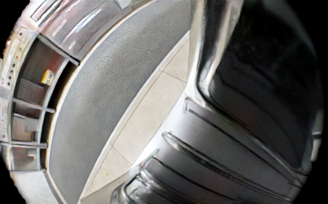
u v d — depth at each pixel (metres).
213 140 0.175
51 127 0.775
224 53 0.067
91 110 0.633
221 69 0.088
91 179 0.501
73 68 0.883
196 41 0.071
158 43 0.649
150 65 0.607
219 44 0.063
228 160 0.155
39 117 0.627
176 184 0.166
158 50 0.630
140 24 0.777
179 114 0.203
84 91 0.702
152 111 0.531
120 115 0.566
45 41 0.330
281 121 0.058
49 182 0.557
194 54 0.088
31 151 0.431
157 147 0.195
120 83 0.623
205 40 0.065
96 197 0.060
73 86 0.781
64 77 0.913
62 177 0.566
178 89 0.530
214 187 0.145
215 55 0.078
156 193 0.119
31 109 0.655
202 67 0.106
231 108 0.140
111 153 0.521
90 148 0.561
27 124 0.402
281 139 0.072
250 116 0.112
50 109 0.689
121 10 0.772
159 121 0.511
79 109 0.671
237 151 0.155
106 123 0.575
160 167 0.183
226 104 0.142
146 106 0.545
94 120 0.603
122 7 0.746
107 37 0.849
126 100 0.583
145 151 0.198
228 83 0.098
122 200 0.074
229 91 0.109
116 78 0.642
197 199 0.144
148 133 0.507
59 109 0.778
